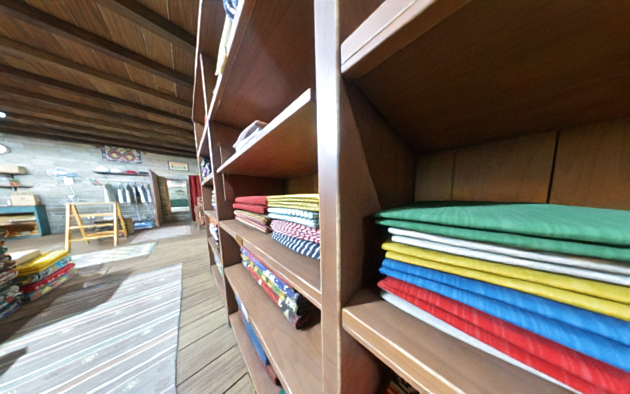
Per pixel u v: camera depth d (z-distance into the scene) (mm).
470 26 97
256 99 535
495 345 91
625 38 106
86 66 1382
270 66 400
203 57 635
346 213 148
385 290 164
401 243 154
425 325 130
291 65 398
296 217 297
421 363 101
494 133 272
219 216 715
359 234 173
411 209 160
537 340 84
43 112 2010
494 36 104
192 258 1682
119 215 2414
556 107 192
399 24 91
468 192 351
